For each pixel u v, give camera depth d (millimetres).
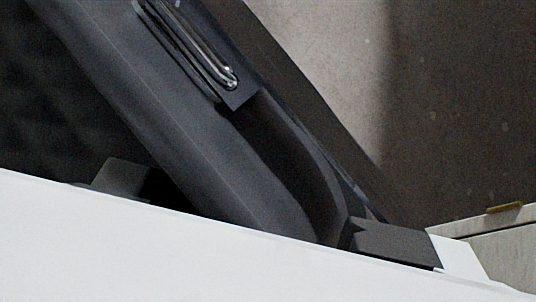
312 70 1710
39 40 187
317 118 153
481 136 1856
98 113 187
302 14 1720
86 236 72
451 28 1869
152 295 65
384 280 77
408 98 1793
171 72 133
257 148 144
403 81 1794
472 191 1824
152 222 77
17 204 74
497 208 1011
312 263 77
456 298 77
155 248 73
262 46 156
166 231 76
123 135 187
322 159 177
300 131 177
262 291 70
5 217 71
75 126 188
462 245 130
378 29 1789
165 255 72
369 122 1745
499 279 991
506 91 1905
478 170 1839
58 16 106
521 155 1894
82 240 71
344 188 180
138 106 106
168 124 106
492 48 1908
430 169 1788
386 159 1748
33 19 187
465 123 1844
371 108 1752
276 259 76
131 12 137
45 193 78
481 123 1862
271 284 71
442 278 82
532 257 960
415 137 1785
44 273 64
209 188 106
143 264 69
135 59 124
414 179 1768
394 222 147
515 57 1932
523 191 1881
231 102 141
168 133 106
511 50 1930
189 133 121
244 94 141
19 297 60
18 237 68
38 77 188
